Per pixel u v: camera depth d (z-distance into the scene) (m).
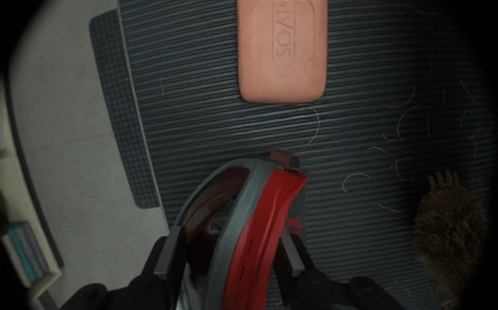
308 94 0.154
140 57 0.178
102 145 1.084
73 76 1.009
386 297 0.074
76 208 1.185
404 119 0.177
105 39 0.952
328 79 0.174
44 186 1.168
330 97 0.177
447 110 0.172
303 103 0.180
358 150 0.186
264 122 0.185
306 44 0.145
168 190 0.205
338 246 0.208
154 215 1.158
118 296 0.077
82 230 1.218
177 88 0.183
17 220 1.130
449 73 0.165
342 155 0.188
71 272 1.308
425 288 0.216
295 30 0.143
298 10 0.140
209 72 0.178
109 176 1.122
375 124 0.180
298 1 0.138
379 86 0.172
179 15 0.169
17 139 1.088
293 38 0.144
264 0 0.140
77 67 0.998
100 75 0.993
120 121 1.040
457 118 0.173
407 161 0.185
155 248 0.106
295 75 0.148
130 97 1.010
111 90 1.007
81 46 0.973
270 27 0.143
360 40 0.165
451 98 0.169
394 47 0.164
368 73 0.171
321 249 0.210
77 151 1.101
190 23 0.170
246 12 0.143
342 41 0.166
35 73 1.015
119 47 0.958
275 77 0.149
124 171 1.110
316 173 0.193
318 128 0.183
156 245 0.108
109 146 1.083
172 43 0.174
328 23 0.164
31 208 1.099
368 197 0.195
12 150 1.022
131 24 0.172
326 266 0.214
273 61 0.148
